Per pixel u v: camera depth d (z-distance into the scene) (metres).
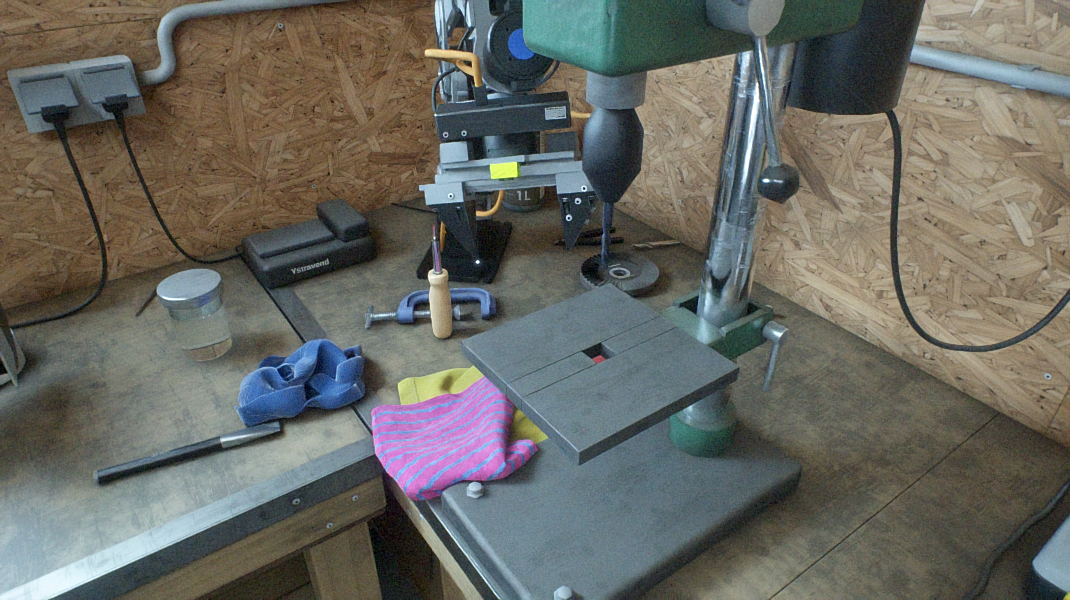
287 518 0.781
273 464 0.797
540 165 0.701
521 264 1.188
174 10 1.010
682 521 0.686
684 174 1.201
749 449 0.770
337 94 1.230
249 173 1.201
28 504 0.744
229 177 1.185
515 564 0.644
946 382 0.925
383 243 1.252
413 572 1.441
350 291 1.114
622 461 0.755
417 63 1.292
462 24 0.833
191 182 1.152
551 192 1.442
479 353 0.609
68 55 0.977
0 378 0.910
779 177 0.459
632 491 0.719
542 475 0.737
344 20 1.180
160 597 0.729
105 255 1.048
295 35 1.145
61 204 1.054
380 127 1.306
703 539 0.676
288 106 1.190
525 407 0.558
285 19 1.125
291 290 1.114
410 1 1.232
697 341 0.625
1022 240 0.793
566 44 0.438
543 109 0.636
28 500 0.749
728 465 0.750
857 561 0.688
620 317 0.657
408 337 1.008
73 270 1.105
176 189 1.143
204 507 0.742
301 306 1.074
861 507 0.745
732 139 0.589
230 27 1.083
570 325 0.646
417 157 1.380
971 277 0.855
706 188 1.170
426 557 1.472
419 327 1.029
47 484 0.769
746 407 0.881
